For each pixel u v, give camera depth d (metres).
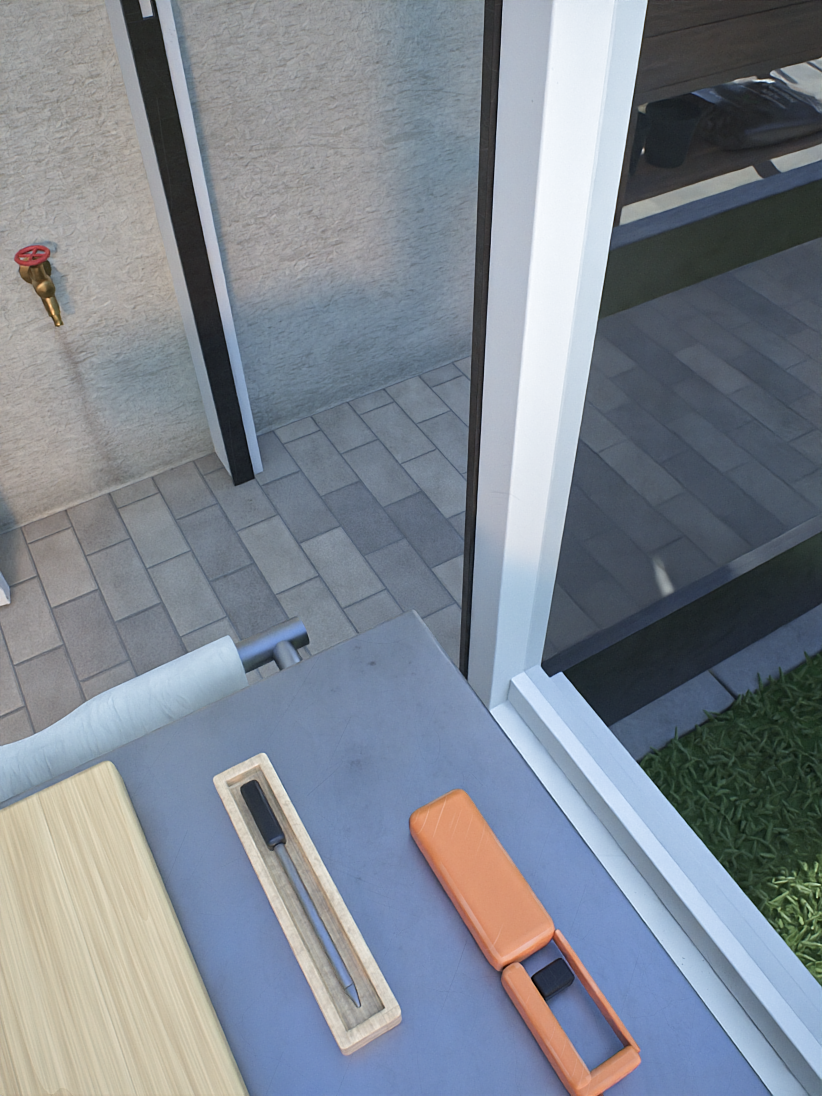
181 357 1.796
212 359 1.680
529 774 0.488
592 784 0.910
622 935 0.429
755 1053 0.780
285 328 1.881
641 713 1.531
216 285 1.592
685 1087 0.384
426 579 1.744
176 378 1.824
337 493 1.910
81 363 1.689
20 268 1.502
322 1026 0.405
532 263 0.588
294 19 1.462
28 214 1.454
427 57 1.630
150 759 0.499
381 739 0.504
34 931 0.412
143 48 1.256
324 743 0.503
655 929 0.856
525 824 0.468
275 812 0.468
